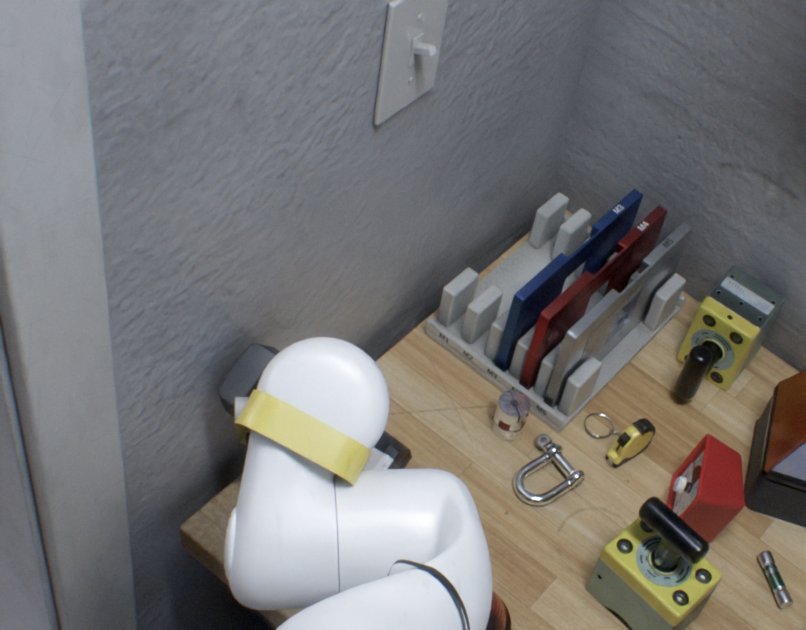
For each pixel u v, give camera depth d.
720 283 1.298
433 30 1.000
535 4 1.135
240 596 0.729
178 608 1.285
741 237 1.317
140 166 0.808
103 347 0.864
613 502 1.222
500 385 1.269
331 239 1.081
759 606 1.187
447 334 1.276
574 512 1.207
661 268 1.286
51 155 0.708
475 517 0.716
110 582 1.085
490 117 1.199
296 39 0.865
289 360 0.727
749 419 1.314
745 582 1.199
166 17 0.744
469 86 1.124
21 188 0.704
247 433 0.818
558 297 1.201
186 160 0.844
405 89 1.019
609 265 1.241
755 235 1.305
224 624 1.420
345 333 1.220
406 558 0.729
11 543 1.011
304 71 0.896
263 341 1.090
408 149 1.099
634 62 1.272
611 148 1.355
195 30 0.773
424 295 1.328
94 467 0.949
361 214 1.099
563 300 1.200
